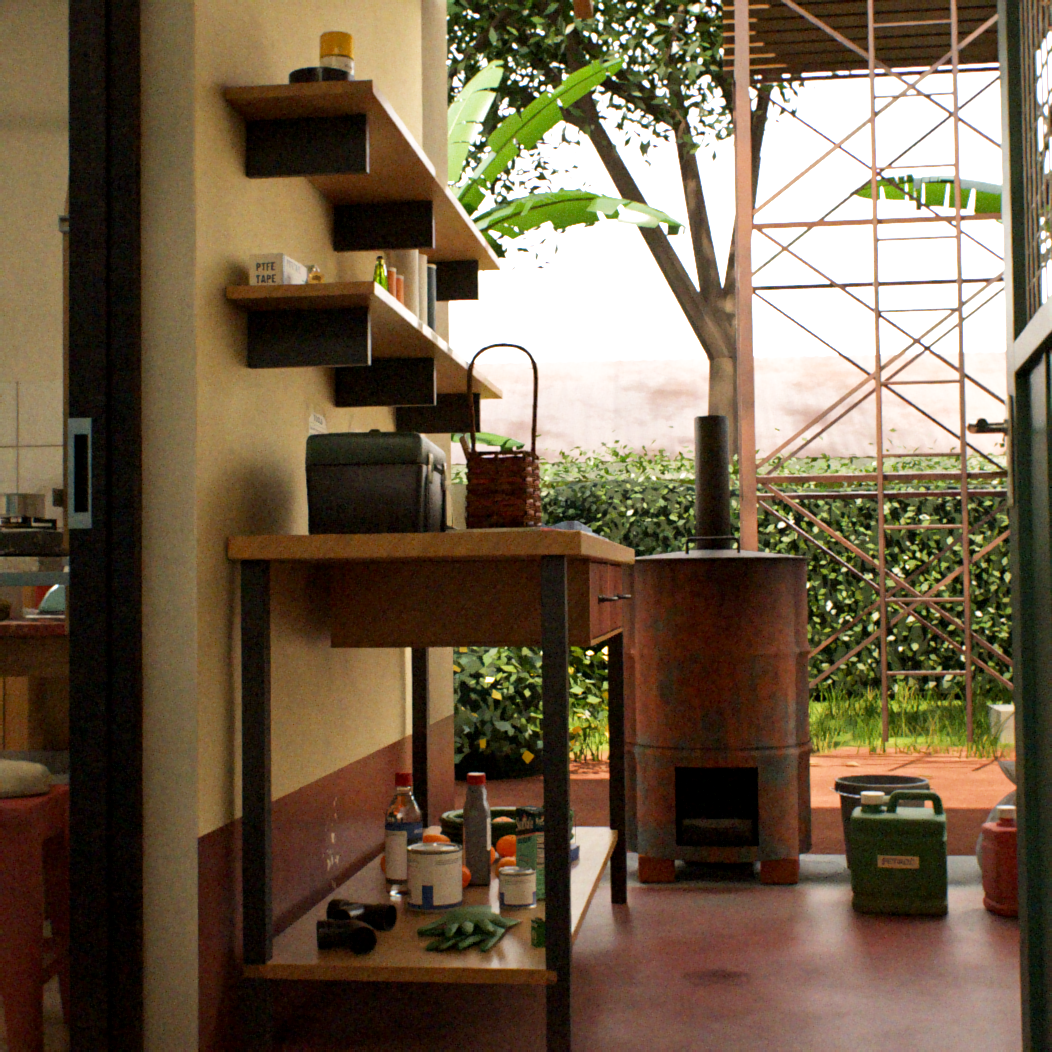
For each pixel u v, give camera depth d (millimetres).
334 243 3356
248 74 2758
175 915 2431
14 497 4317
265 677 2598
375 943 2633
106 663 2417
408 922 2874
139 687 2436
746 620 4110
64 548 2523
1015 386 2166
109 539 2435
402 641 3051
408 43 4201
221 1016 2528
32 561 4057
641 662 4219
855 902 3769
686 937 3529
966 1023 2820
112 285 2448
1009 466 2198
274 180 2909
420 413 3940
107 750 2414
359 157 2704
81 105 2465
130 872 2412
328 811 3226
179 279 2466
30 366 4710
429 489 2730
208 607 2497
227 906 2567
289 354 2708
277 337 2711
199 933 2430
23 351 4714
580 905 3007
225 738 2571
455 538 2537
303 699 3050
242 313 2701
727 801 4491
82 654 2434
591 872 3348
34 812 2617
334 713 3289
